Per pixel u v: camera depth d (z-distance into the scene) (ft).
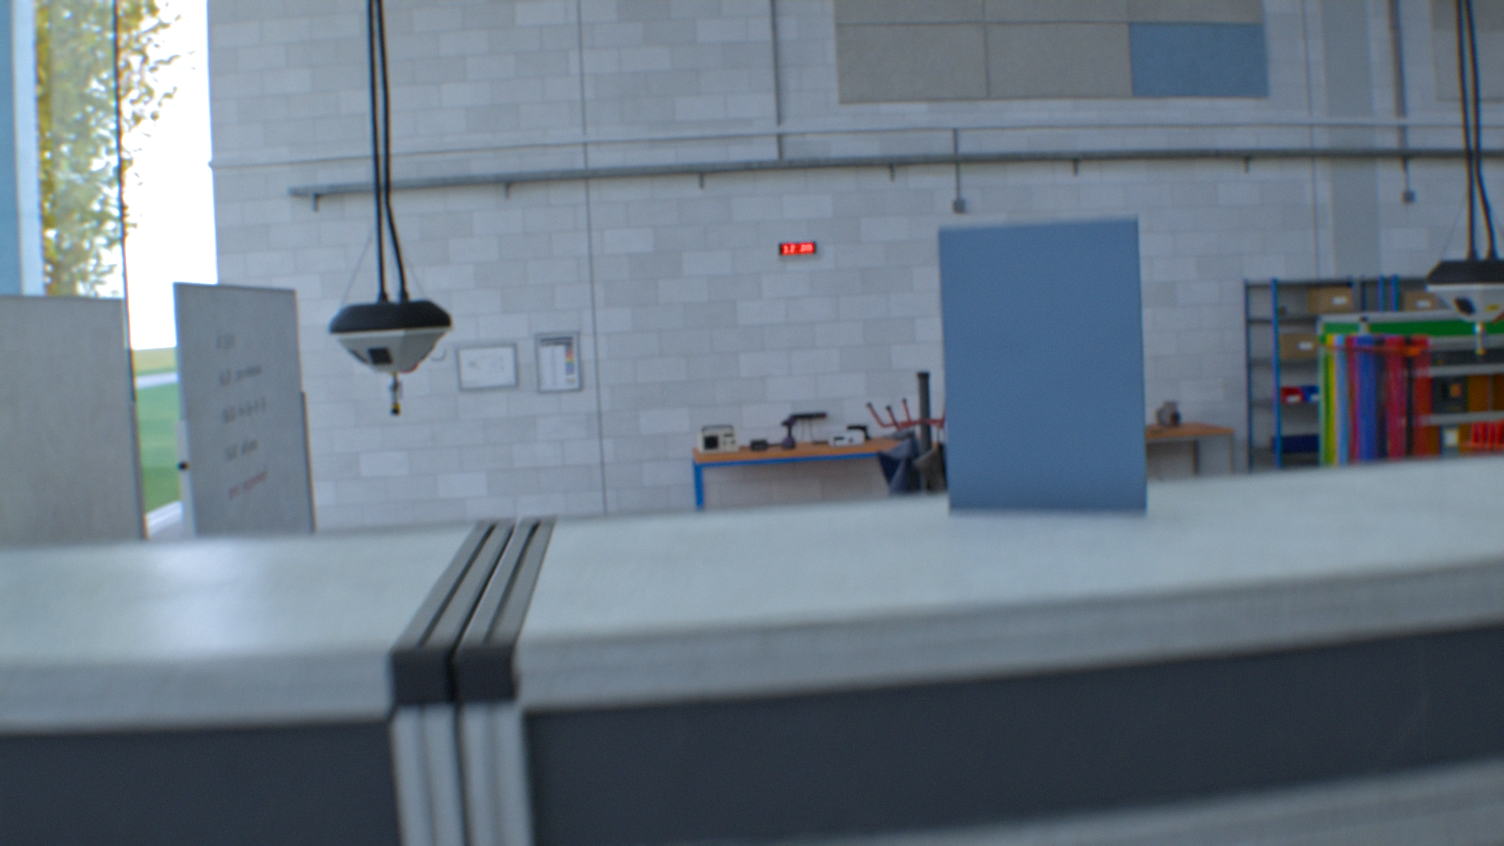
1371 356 18.476
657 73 36.707
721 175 37.084
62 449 17.114
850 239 37.536
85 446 17.926
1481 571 2.483
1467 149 13.389
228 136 35.787
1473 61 13.279
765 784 2.425
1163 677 2.477
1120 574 2.687
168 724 2.321
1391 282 39.075
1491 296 13.125
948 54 37.252
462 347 36.792
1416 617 2.475
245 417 17.732
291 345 20.516
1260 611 2.443
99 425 18.492
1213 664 2.484
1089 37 37.563
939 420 12.699
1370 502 3.355
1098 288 3.376
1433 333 21.938
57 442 16.959
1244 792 2.512
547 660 2.333
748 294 37.408
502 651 2.327
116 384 19.248
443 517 37.145
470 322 36.795
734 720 2.411
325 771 2.353
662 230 37.061
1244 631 2.443
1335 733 2.520
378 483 36.912
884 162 37.013
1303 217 38.663
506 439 37.133
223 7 35.481
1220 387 38.829
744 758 2.418
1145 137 38.049
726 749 2.414
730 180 37.116
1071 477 3.449
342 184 35.761
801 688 2.417
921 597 2.589
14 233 34.744
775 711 2.416
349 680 2.305
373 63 12.334
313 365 36.499
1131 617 2.421
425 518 37.103
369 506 36.938
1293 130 38.431
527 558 3.207
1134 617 2.421
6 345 15.517
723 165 36.635
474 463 37.106
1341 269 38.885
